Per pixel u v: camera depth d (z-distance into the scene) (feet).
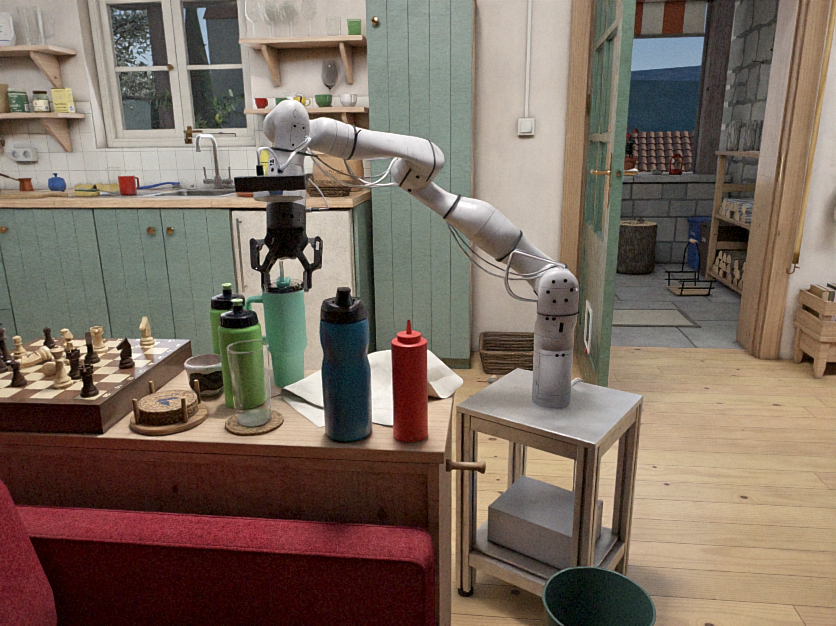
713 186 18.623
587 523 4.564
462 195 9.873
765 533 6.281
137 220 9.694
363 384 3.211
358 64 10.598
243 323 3.557
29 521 3.195
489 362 10.445
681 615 5.226
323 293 9.682
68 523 3.175
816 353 10.140
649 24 18.321
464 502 5.211
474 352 11.648
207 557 3.010
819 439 8.187
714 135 18.542
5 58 11.251
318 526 3.127
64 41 11.052
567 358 4.877
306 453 3.252
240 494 3.411
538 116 10.496
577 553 4.677
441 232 10.067
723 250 17.042
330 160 10.051
